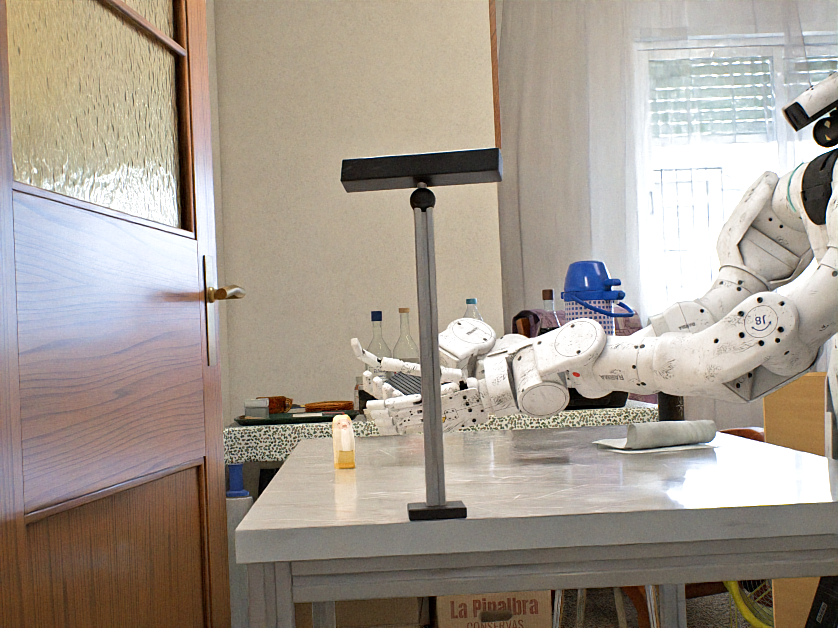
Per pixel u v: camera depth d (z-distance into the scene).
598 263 3.780
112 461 1.619
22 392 1.359
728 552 1.428
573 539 1.413
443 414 2.060
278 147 4.250
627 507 1.449
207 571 2.028
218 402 2.127
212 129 4.050
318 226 4.248
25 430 1.362
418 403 2.055
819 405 3.355
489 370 2.053
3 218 1.331
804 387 3.417
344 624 3.646
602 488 1.643
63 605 1.468
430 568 1.417
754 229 2.263
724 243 2.290
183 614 1.918
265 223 4.243
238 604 3.325
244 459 3.429
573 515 1.414
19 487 1.339
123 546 1.674
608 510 1.430
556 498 1.560
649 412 3.458
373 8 4.270
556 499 1.550
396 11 4.273
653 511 1.417
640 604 4.280
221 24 4.253
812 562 1.431
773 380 1.909
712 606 4.686
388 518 1.445
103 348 1.605
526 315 4.943
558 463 2.002
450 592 1.417
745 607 3.863
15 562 1.321
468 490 1.687
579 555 1.422
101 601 1.587
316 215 4.249
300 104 4.255
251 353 4.231
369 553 1.405
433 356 1.442
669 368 1.906
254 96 4.251
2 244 1.326
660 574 1.425
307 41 4.261
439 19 4.277
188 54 2.053
